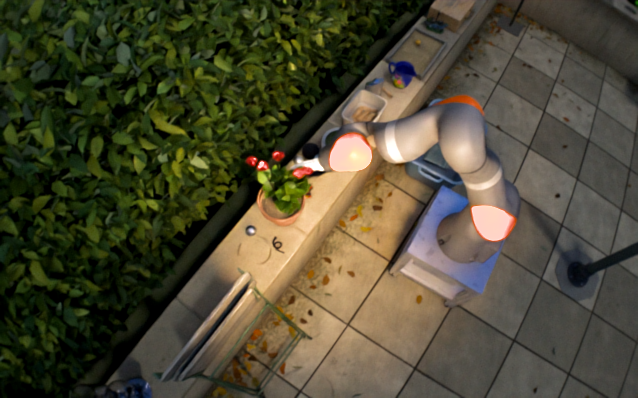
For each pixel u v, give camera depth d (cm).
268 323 182.3
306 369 173.0
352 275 194.8
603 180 229.1
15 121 71.3
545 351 178.4
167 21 91.7
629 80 278.9
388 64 189.2
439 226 162.3
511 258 202.4
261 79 138.3
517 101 255.1
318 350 177.4
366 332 182.4
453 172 224.5
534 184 224.7
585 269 186.6
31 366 101.4
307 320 183.9
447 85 257.3
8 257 71.6
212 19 99.9
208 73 108.1
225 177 164.3
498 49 279.3
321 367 173.8
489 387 170.6
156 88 102.8
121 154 101.3
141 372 119.6
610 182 228.7
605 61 284.5
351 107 169.7
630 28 246.5
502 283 195.5
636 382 168.0
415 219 210.9
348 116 171.7
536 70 271.7
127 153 100.9
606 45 273.0
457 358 177.2
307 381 170.6
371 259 199.7
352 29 186.1
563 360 175.9
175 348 124.7
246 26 114.7
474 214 122.5
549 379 171.5
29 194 85.2
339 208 191.0
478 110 99.7
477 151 97.1
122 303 140.4
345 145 121.2
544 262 201.6
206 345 96.2
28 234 82.1
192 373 102.2
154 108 99.5
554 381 170.9
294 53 165.7
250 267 140.0
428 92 237.4
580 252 204.3
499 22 294.5
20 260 83.8
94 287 109.7
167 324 128.3
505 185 124.8
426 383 171.6
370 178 220.9
